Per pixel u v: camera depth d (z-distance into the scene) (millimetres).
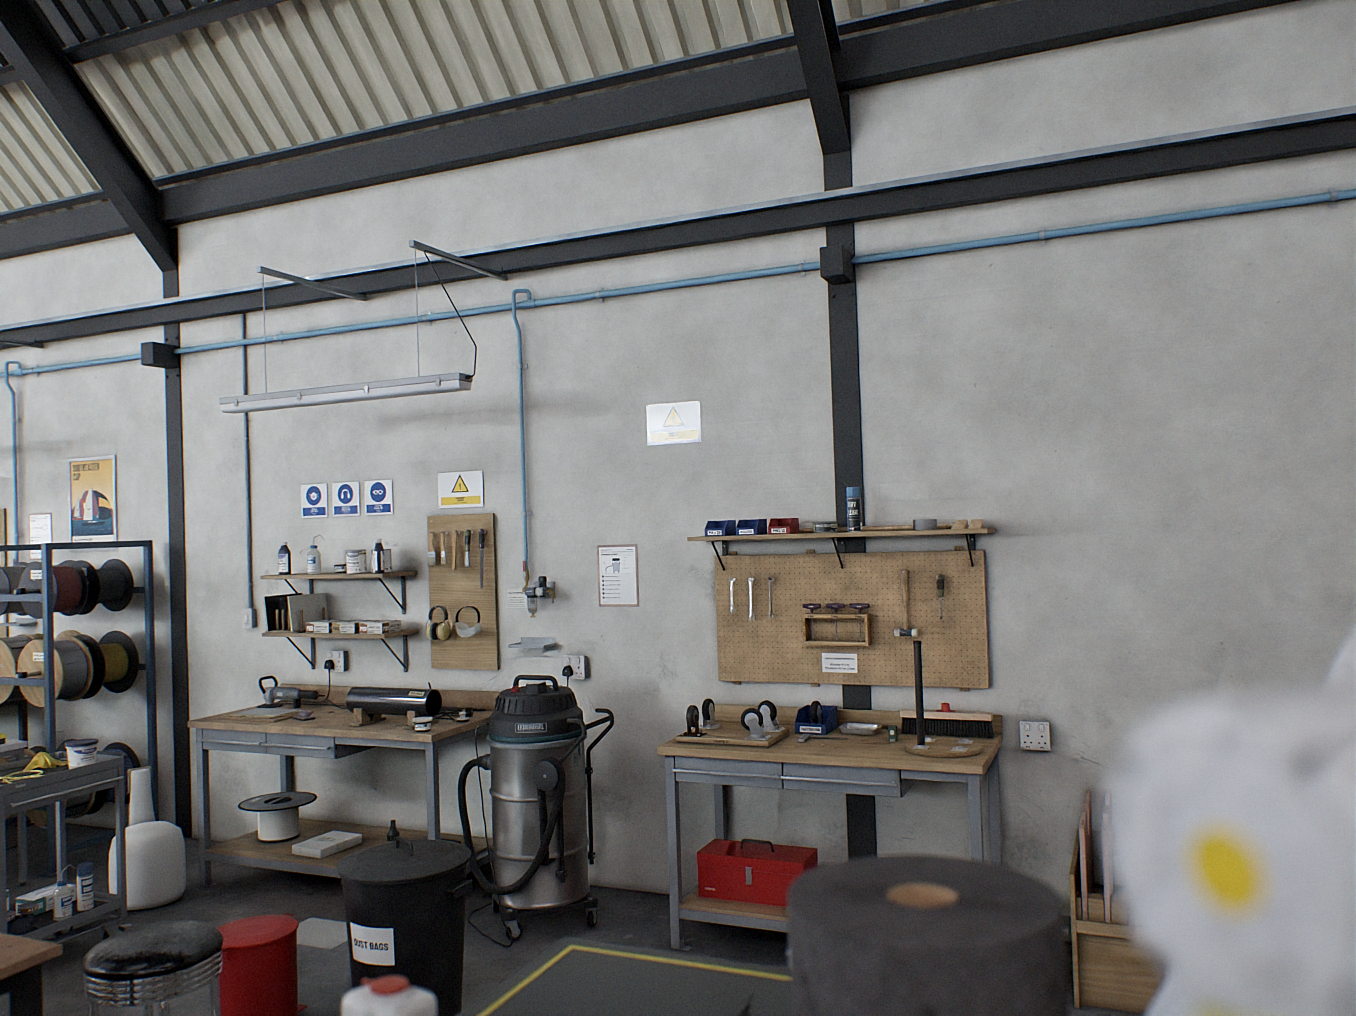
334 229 6275
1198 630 4422
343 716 5751
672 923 4685
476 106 5794
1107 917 3976
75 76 6200
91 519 7090
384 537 6117
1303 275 4275
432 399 5986
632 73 5411
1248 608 4349
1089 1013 1785
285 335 6360
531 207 5731
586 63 5499
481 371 5855
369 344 6167
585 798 5073
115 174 6459
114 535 6990
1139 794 414
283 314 6430
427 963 3878
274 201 6387
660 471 5416
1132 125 4532
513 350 5773
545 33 5442
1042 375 4675
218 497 6637
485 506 5841
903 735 4743
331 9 5700
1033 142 4694
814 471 5090
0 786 4419
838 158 5041
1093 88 4596
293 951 3960
